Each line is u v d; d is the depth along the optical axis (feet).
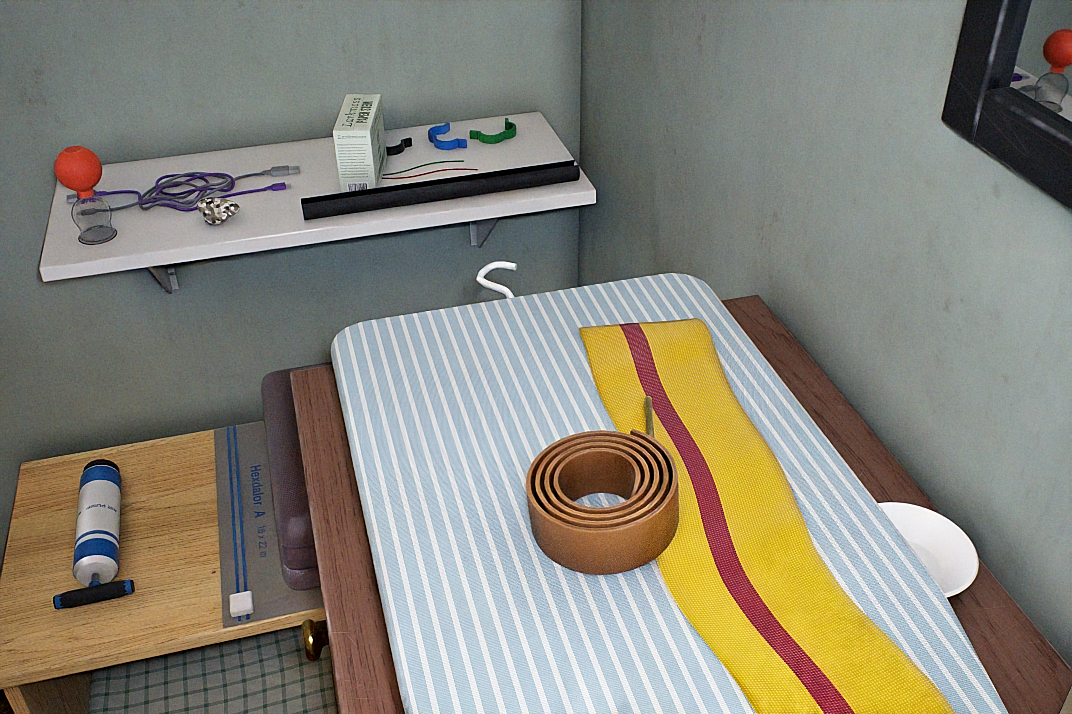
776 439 2.239
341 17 4.480
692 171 3.794
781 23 2.979
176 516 4.858
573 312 2.645
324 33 4.499
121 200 4.280
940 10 2.287
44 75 4.297
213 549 4.687
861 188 2.715
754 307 3.277
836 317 2.953
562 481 2.014
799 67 2.922
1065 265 2.047
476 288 5.429
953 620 1.842
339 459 2.729
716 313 2.632
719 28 3.378
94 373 5.124
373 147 4.183
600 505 2.085
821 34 2.780
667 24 3.792
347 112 4.239
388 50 4.612
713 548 1.977
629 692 1.731
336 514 2.566
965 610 2.297
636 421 2.287
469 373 2.444
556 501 1.931
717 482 2.129
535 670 1.769
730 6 3.275
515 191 4.293
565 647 1.806
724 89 3.417
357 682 2.169
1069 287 2.046
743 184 3.397
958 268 2.377
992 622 2.270
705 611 1.859
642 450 2.019
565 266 5.498
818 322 3.061
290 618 4.382
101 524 4.589
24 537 4.764
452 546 2.001
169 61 4.396
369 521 2.066
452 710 1.708
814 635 1.814
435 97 4.791
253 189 4.342
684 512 2.059
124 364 5.139
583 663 1.779
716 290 3.761
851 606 1.863
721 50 3.390
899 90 2.482
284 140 4.717
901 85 2.471
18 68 4.256
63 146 4.477
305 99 4.638
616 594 1.900
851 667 1.759
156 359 5.170
